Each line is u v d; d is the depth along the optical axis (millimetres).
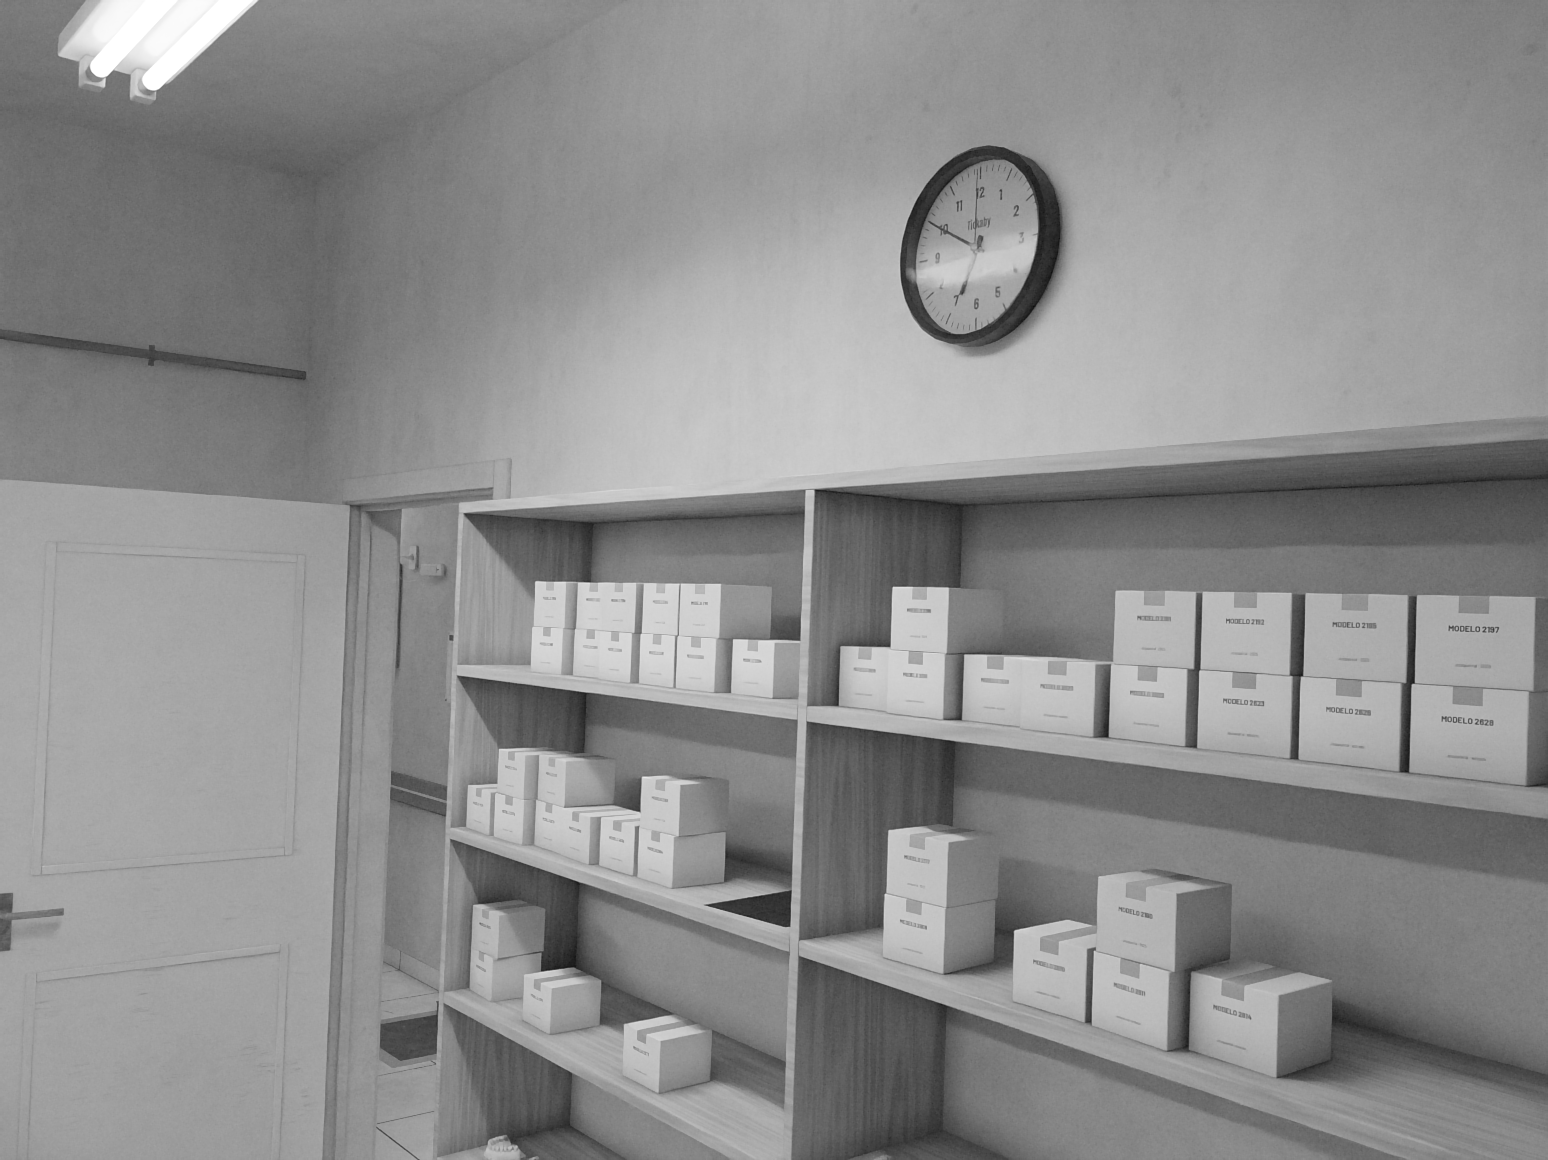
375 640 3802
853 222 2201
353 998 3767
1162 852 1675
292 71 3190
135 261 3716
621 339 2717
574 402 2846
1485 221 1437
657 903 2008
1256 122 1649
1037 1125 1805
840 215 2226
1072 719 1472
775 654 1895
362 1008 3783
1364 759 1230
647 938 2512
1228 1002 1333
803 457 2272
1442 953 1412
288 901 3615
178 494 3446
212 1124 3500
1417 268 1491
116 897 3361
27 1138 3242
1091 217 1834
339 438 3813
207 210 3835
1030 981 1500
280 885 3602
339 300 3855
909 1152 1847
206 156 3832
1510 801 1101
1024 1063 1826
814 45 2295
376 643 3804
